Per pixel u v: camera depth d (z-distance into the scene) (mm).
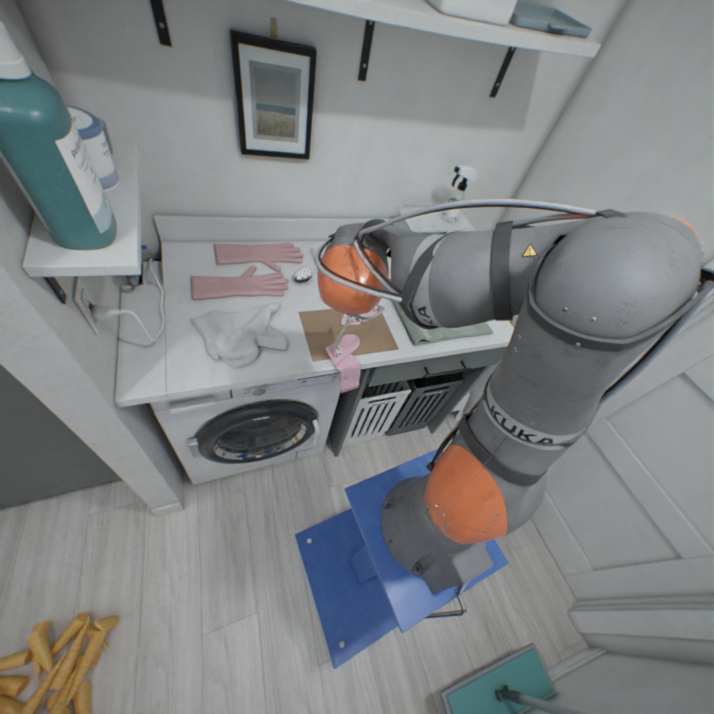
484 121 1295
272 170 1193
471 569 774
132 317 1047
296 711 1301
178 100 985
